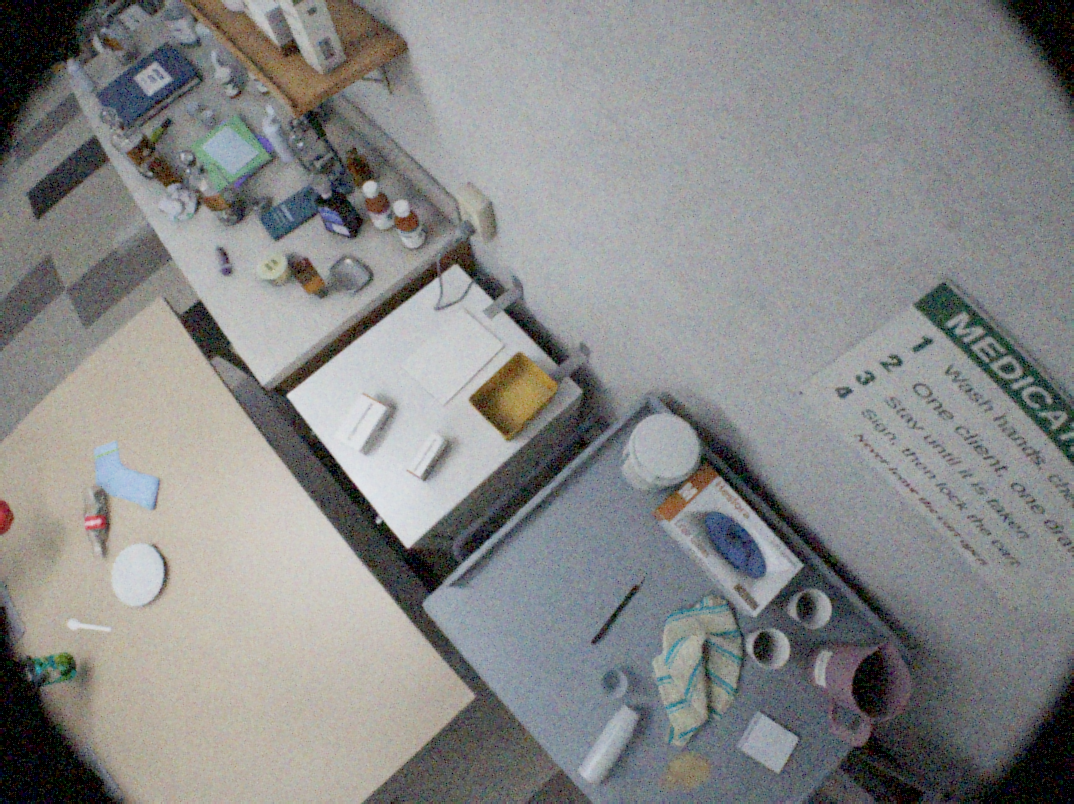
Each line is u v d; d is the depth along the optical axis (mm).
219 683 1072
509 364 1196
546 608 906
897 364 507
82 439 1243
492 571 925
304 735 1044
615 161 658
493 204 1071
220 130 1401
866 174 403
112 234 2370
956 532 597
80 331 2203
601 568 927
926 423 526
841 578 982
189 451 1237
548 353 1522
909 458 585
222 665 1084
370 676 1086
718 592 915
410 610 1649
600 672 873
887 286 463
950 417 492
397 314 1297
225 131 1398
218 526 1182
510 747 1718
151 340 1331
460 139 974
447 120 959
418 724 1057
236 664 1086
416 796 1661
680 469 814
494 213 1101
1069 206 288
